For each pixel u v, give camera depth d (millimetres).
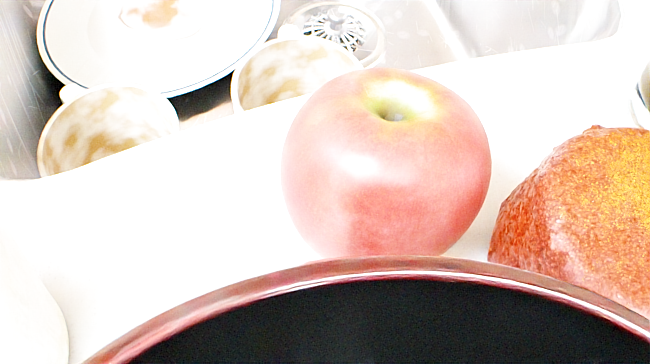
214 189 189
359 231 157
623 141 191
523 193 194
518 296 112
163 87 338
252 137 199
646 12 313
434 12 457
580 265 173
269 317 108
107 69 327
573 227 173
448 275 90
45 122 295
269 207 196
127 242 171
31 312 117
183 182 184
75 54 316
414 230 162
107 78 324
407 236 163
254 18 381
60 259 160
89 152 281
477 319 130
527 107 255
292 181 154
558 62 271
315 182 149
